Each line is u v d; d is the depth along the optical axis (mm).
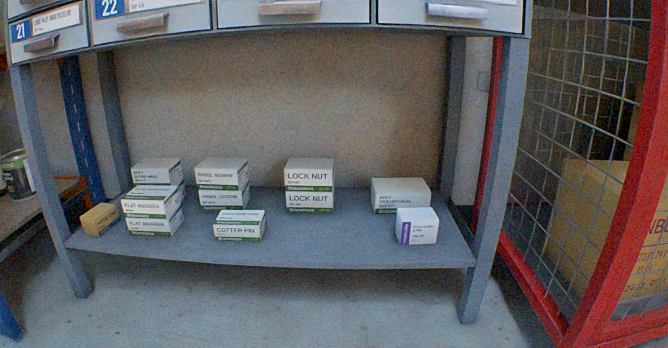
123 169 838
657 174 298
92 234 628
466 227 695
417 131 805
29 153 522
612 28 670
